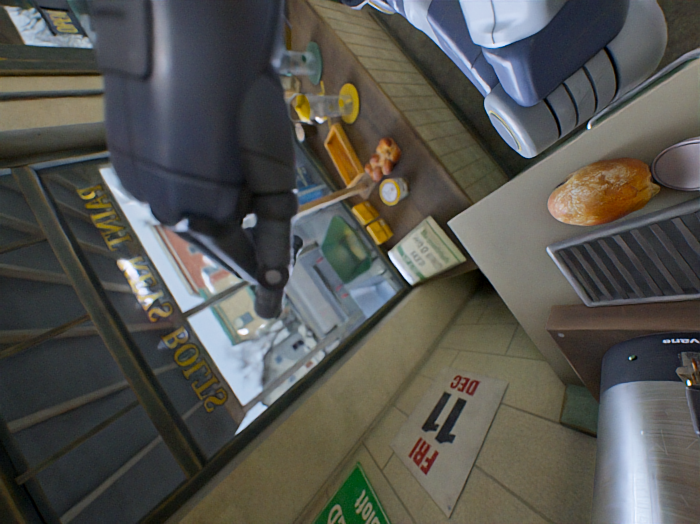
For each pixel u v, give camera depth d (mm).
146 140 51
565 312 353
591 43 114
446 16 175
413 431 621
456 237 780
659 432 171
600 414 238
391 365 867
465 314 1076
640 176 212
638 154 224
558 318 352
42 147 686
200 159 53
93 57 801
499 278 452
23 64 670
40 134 657
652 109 202
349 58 717
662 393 190
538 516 314
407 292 1159
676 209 214
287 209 76
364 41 826
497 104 165
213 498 524
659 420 177
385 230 1065
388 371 853
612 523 157
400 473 528
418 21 207
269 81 58
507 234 390
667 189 221
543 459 372
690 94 183
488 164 885
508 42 115
